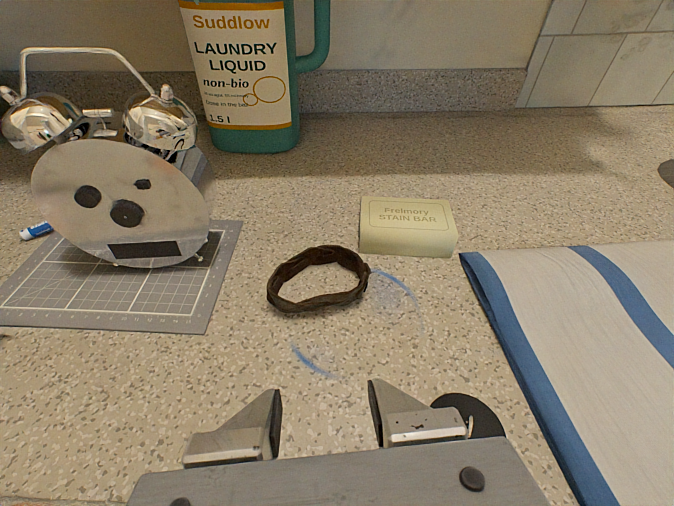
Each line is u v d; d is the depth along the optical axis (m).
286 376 0.235
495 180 0.409
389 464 0.101
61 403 0.221
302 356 0.245
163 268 0.302
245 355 0.246
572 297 0.270
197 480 0.102
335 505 0.092
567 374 0.228
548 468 0.197
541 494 0.090
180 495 0.098
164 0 0.449
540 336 0.249
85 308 0.271
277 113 0.412
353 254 0.292
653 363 0.237
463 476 0.094
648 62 0.521
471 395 0.226
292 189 0.393
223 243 0.325
